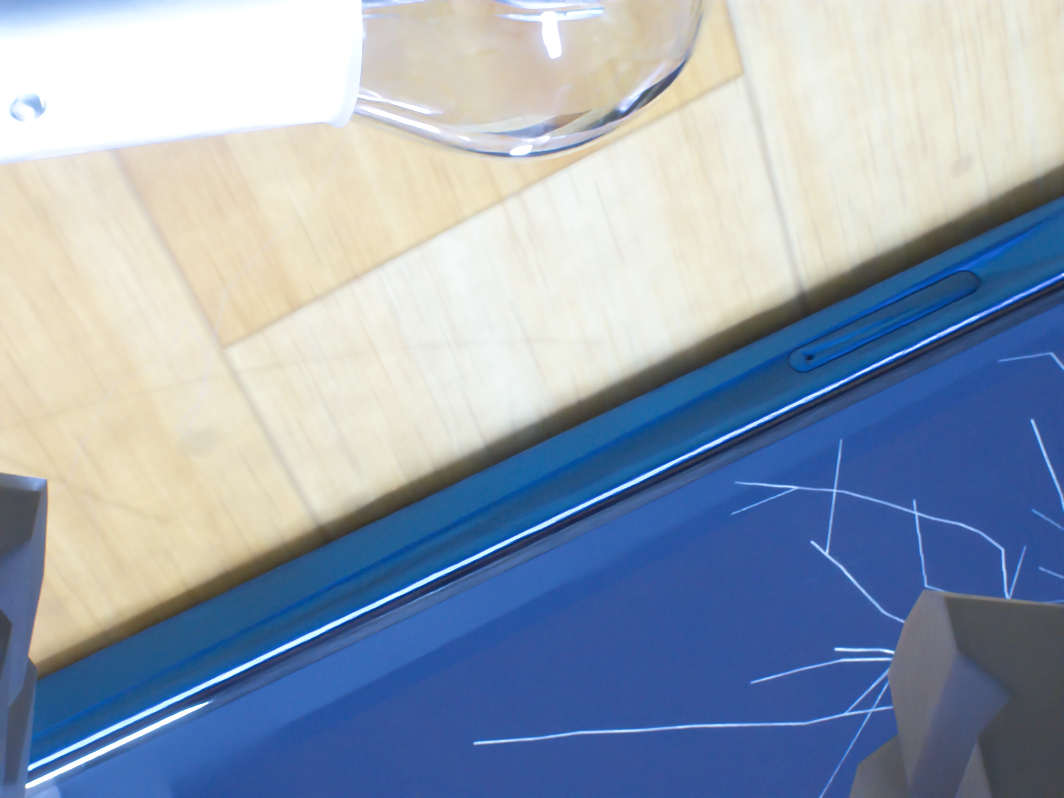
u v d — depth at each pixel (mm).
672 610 209
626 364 202
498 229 185
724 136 188
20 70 136
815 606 218
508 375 196
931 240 208
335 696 198
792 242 200
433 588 195
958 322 200
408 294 185
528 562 197
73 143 141
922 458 209
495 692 207
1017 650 90
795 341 202
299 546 200
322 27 141
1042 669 90
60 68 137
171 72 139
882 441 205
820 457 203
